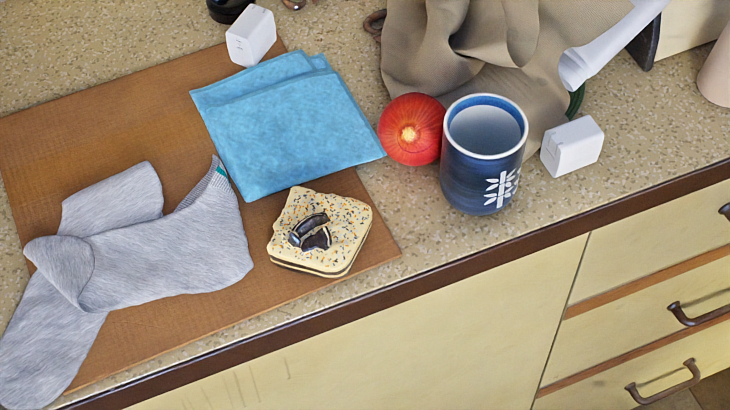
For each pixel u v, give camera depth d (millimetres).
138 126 919
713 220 1065
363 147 890
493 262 854
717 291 1272
